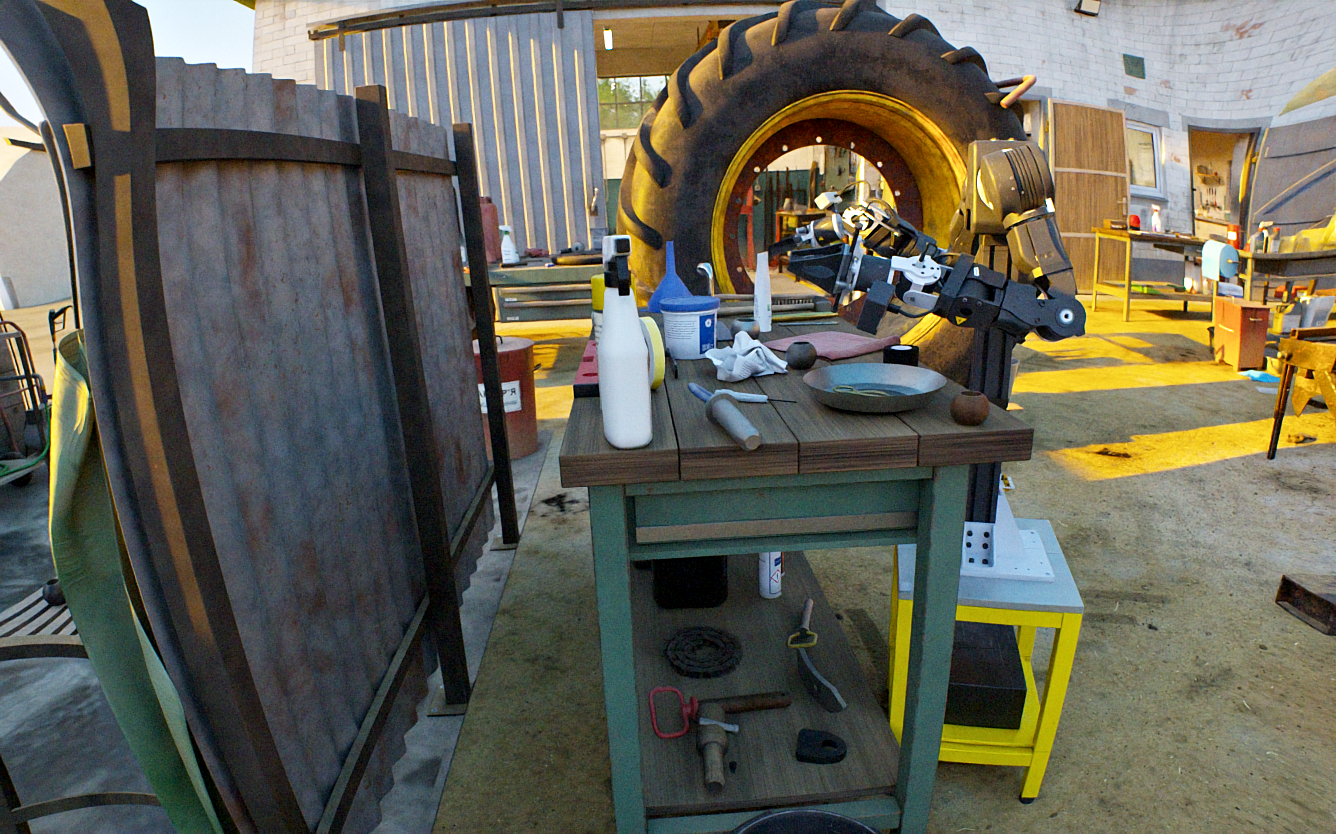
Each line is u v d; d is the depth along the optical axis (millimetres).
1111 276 7572
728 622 1758
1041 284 1101
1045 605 1253
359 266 1485
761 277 1643
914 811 1206
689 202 2936
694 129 2852
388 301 1499
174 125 774
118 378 654
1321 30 7025
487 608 2227
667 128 2872
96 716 1657
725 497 1088
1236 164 7554
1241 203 7561
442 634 1736
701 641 1660
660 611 1818
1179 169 7408
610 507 1013
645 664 1617
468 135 2212
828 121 3329
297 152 1118
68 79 583
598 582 1047
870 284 1119
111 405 678
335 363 1341
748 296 1996
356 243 1473
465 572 2168
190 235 871
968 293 1078
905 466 959
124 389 657
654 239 2967
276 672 1011
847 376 1159
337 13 6664
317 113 1245
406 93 6865
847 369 1163
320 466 1221
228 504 924
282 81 1111
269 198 1080
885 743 1349
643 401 922
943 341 3153
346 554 1342
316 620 1180
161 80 735
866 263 1114
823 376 1145
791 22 2771
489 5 6749
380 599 1494
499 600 2268
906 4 6876
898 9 6892
